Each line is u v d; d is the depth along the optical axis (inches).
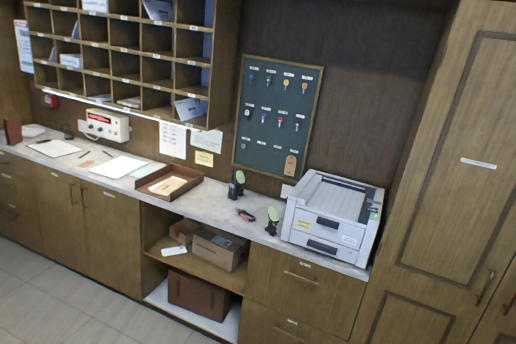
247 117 74.52
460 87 42.97
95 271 89.08
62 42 78.71
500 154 43.82
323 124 68.90
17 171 88.23
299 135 71.08
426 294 54.27
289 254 62.39
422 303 55.06
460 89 43.04
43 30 82.17
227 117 75.25
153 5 67.03
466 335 53.86
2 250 101.73
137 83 71.52
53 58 80.07
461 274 50.97
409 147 51.37
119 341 78.92
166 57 66.60
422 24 56.56
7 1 89.58
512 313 49.88
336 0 60.49
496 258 48.23
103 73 74.79
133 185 76.21
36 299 86.85
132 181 77.93
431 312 54.95
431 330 56.01
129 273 83.52
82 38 73.94
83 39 74.23
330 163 71.05
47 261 99.88
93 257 87.36
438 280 52.71
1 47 91.21
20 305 84.55
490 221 46.94
